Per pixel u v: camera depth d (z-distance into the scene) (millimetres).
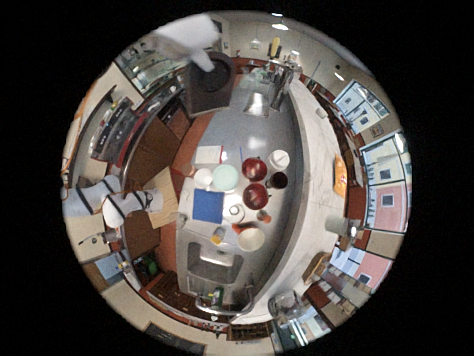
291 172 408
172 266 1046
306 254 166
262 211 371
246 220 377
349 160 626
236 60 1239
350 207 1041
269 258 344
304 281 115
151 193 363
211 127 444
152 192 378
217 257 525
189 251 367
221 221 365
